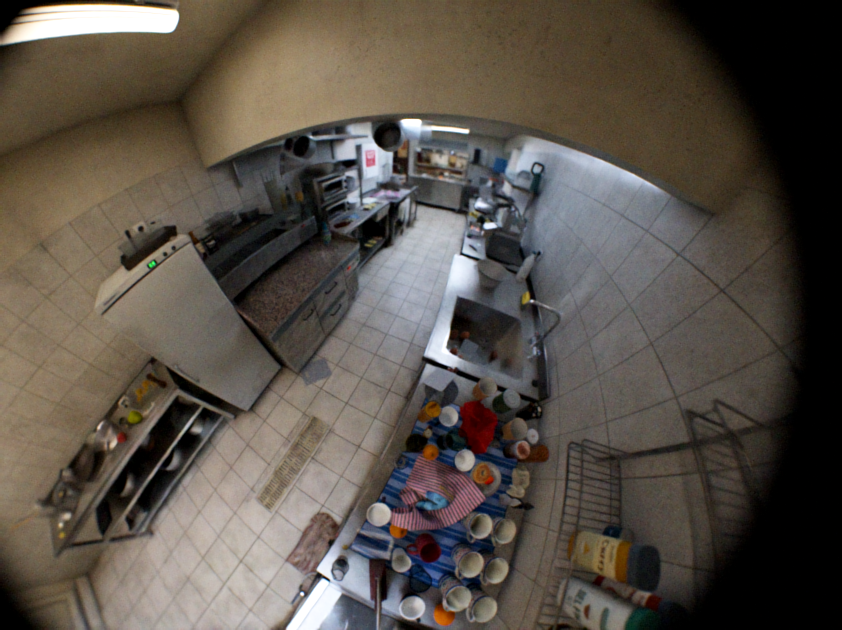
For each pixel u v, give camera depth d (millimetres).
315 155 1818
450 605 212
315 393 1749
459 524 456
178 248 710
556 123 212
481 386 832
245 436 1451
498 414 738
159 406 825
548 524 298
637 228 294
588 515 199
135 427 698
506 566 256
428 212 4672
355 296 2589
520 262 1499
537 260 1240
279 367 1856
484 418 700
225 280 1214
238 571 636
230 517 937
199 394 1540
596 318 503
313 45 282
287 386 1804
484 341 1341
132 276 537
